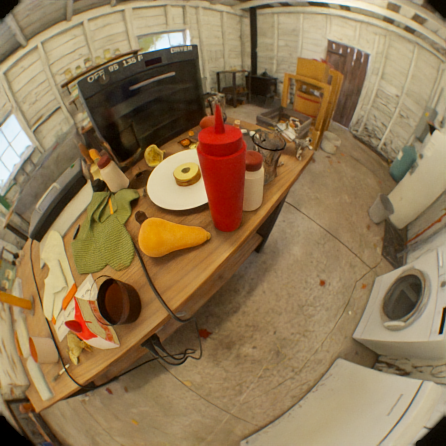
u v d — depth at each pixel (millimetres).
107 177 301
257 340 773
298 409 312
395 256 873
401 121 1027
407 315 245
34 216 262
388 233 1025
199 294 724
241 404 466
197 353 738
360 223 1143
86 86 142
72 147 905
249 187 250
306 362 614
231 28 1364
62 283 199
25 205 601
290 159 381
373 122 1652
